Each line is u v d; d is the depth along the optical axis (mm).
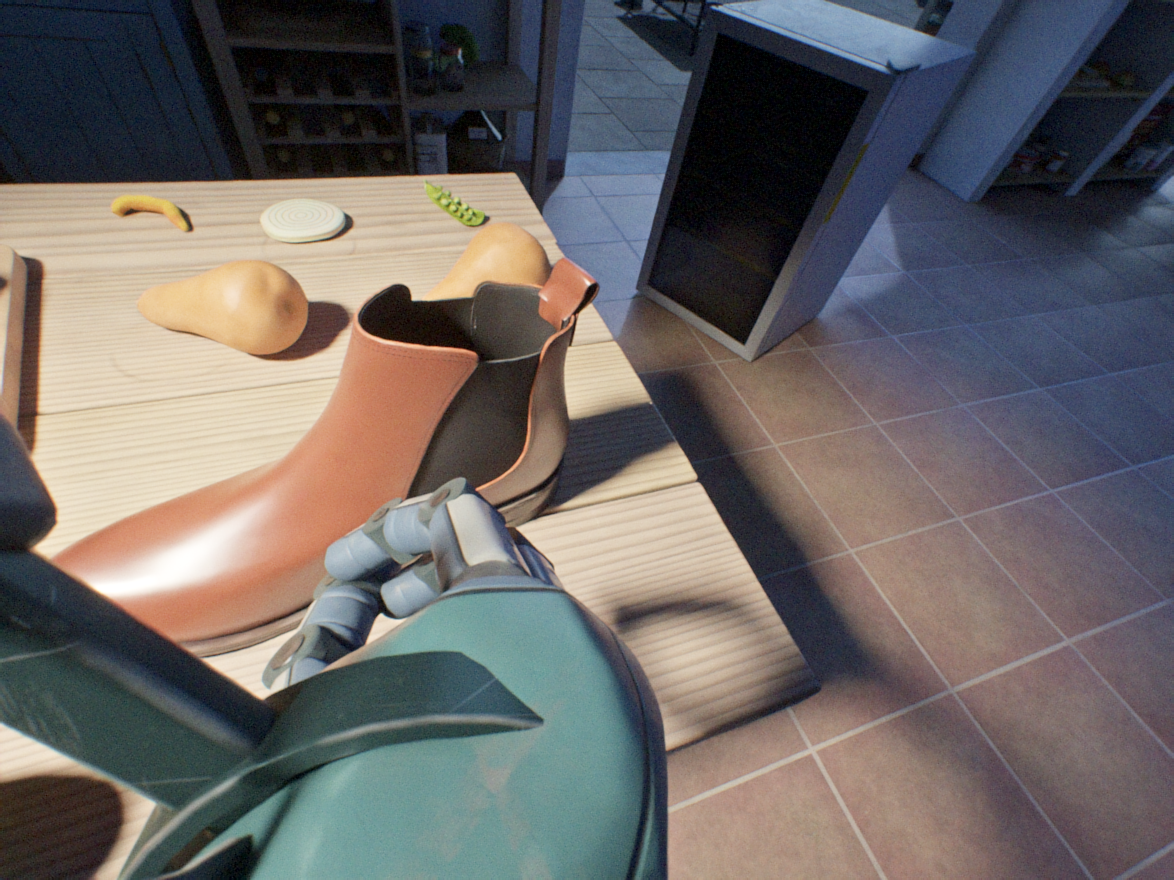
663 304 1920
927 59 1274
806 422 1678
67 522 315
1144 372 2098
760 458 1561
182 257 475
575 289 262
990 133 2737
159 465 345
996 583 1398
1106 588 1434
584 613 86
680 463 403
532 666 74
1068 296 2398
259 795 62
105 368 388
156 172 1578
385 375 229
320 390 402
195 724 58
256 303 372
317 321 447
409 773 60
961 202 2891
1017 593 1388
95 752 56
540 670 73
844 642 1242
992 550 1463
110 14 1306
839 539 1420
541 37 1664
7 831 230
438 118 1898
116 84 1406
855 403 1764
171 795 60
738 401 1696
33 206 491
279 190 562
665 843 66
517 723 66
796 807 1022
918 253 2467
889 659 1230
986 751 1132
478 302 279
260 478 270
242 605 266
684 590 341
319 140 1705
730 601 340
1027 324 2209
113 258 462
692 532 368
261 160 1656
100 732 55
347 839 53
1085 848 1046
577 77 3311
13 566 52
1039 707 1207
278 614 284
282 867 53
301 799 59
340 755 61
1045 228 2819
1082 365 2075
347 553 153
